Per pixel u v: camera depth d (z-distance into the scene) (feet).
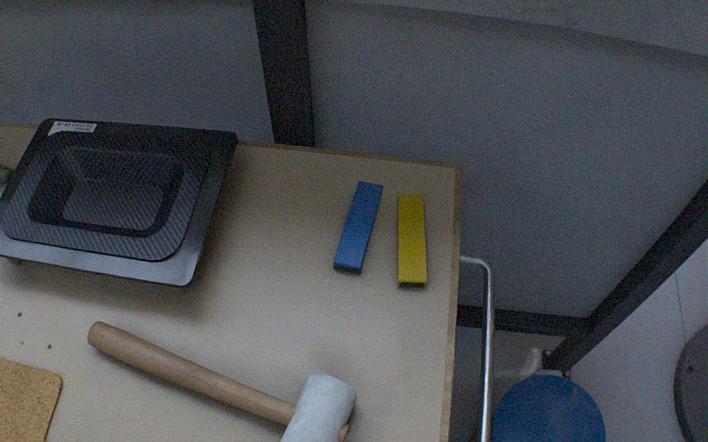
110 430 1.748
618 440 4.288
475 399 4.553
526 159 2.566
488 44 2.038
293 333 1.948
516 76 2.148
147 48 2.306
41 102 2.714
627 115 2.203
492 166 2.652
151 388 1.834
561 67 2.063
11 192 2.097
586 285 3.513
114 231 2.029
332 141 2.681
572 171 2.580
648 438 4.276
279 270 2.086
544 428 3.283
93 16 2.171
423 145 2.605
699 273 5.147
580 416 3.320
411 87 2.301
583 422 3.298
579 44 1.950
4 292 2.032
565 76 2.097
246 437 1.747
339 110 2.489
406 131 2.540
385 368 1.875
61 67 2.466
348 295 2.027
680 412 4.302
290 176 2.325
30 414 1.753
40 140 2.249
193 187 2.079
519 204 2.877
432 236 2.159
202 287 2.049
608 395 4.515
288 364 1.886
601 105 2.188
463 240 3.266
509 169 2.650
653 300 5.003
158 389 1.833
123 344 1.822
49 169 2.169
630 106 2.157
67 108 2.732
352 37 2.120
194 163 2.142
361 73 2.277
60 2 2.115
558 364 4.464
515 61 2.084
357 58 2.209
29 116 2.832
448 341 1.925
